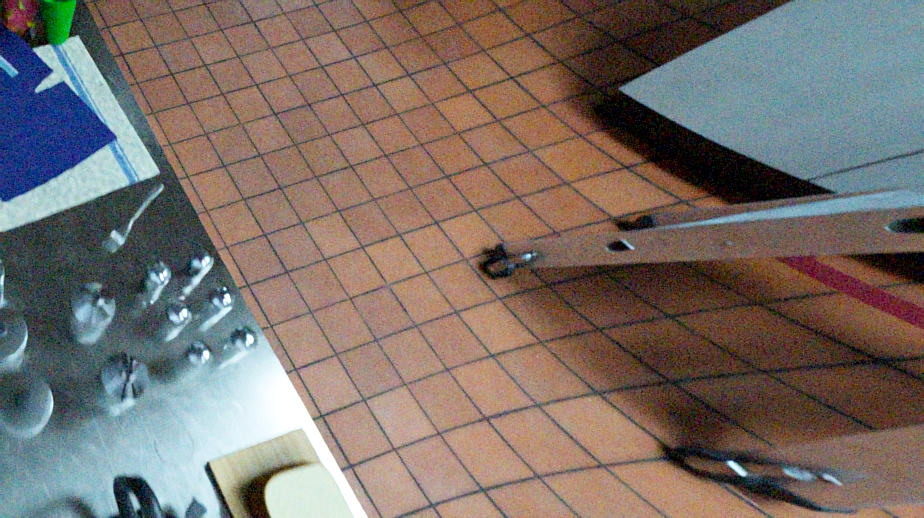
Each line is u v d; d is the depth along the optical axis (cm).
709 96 216.5
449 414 186.6
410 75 244.9
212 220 210.4
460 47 251.8
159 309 97.4
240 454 87.3
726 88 214.5
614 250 183.6
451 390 189.9
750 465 178.3
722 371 198.7
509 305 203.8
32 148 108.4
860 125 205.5
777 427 193.1
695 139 226.0
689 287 209.6
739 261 213.9
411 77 244.5
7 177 105.4
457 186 223.2
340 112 235.0
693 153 227.0
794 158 211.6
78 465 86.2
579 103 240.2
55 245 101.1
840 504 177.0
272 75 240.9
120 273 99.7
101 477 85.7
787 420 194.1
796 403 196.2
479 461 181.5
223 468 86.3
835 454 173.5
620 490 182.1
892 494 172.1
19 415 80.1
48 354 92.8
